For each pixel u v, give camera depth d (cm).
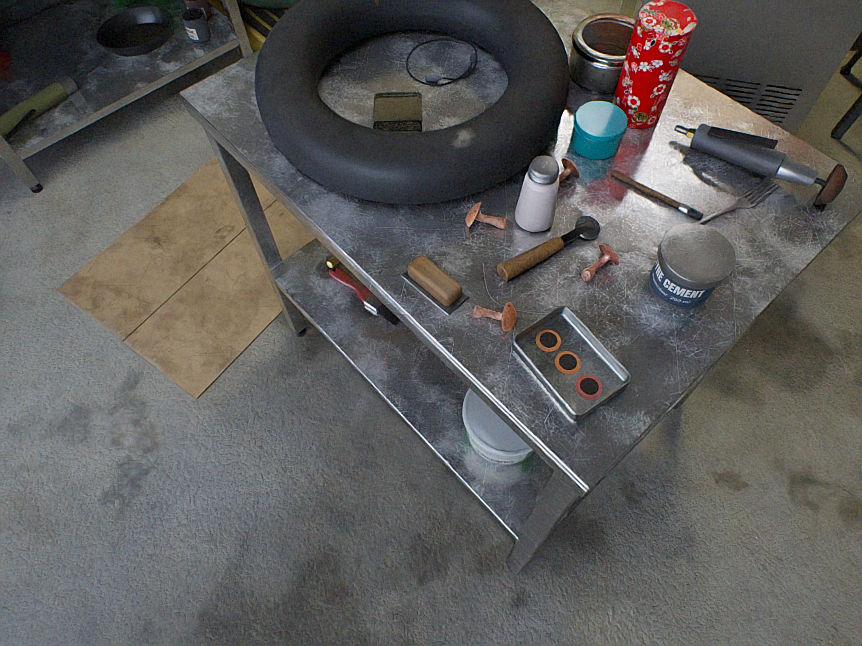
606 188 92.6
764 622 138.1
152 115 220.8
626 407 75.5
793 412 162.3
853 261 185.4
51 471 157.5
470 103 102.1
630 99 94.7
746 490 152.5
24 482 156.2
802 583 141.9
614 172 93.0
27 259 190.4
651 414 75.0
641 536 147.5
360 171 85.2
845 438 158.6
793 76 166.7
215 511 151.9
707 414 162.4
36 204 201.2
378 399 165.8
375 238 88.7
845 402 163.4
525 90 90.4
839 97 220.1
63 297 183.4
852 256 186.3
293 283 148.6
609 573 143.6
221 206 198.9
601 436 73.7
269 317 178.2
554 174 80.0
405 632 138.2
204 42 215.4
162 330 176.6
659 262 78.4
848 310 177.2
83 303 181.5
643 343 79.7
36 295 183.8
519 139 87.0
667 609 139.7
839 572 143.0
